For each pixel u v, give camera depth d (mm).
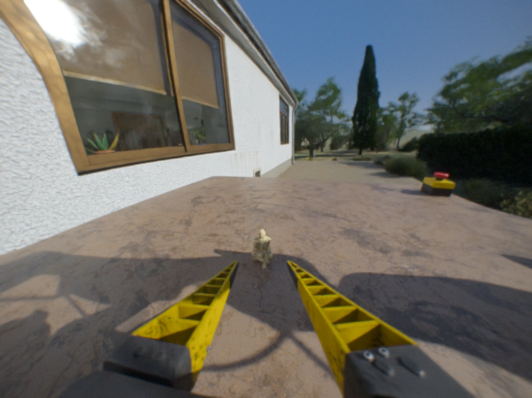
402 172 3018
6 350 121
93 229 390
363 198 445
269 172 3159
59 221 508
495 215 260
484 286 137
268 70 2390
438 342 101
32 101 400
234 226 358
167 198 631
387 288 163
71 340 124
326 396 86
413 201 383
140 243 313
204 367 112
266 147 2861
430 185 410
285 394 91
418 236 242
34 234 435
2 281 203
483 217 258
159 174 947
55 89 448
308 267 218
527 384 87
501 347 98
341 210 385
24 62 380
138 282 210
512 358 95
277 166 3744
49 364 108
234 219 393
